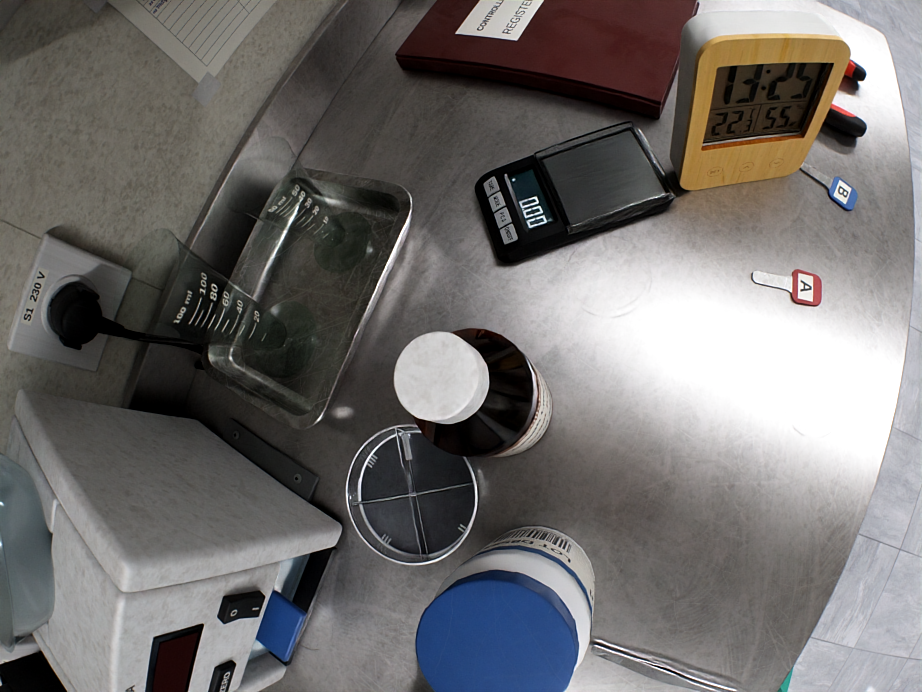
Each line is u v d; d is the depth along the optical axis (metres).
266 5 0.294
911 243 0.210
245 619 0.214
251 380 0.333
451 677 0.152
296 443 0.320
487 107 0.334
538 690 0.142
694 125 0.208
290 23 0.327
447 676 0.153
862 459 0.202
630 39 0.290
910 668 0.608
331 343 0.325
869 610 0.755
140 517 0.168
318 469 0.310
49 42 0.157
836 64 0.146
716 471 0.233
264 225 0.344
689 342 0.254
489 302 0.298
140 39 0.220
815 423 0.218
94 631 0.134
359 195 0.330
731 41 0.149
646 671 0.211
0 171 0.169
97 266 0.259
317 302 0.337
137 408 0.319
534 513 0.261
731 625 0.208
